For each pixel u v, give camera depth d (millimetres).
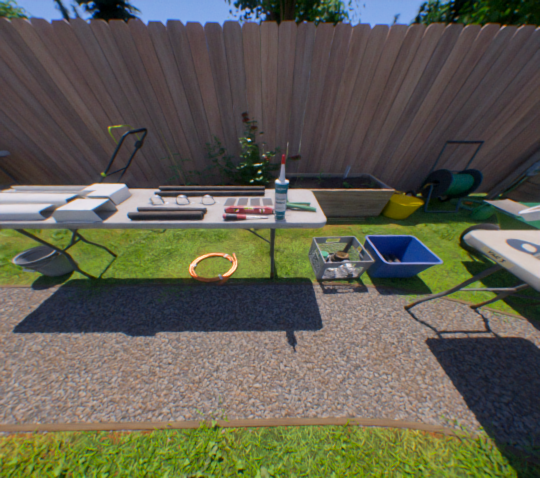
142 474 625
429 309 1170
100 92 1674
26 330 1045
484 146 2109
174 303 1194
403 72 1584
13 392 819
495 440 710
